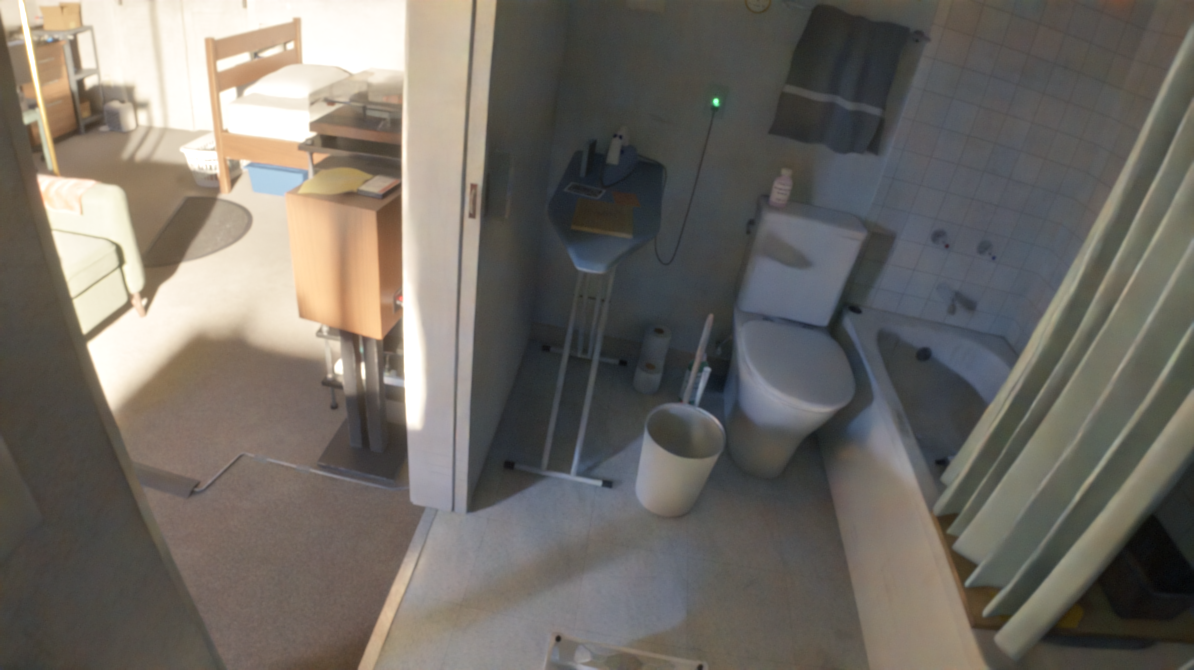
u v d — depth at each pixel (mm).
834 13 1750
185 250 2888
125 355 2184
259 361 2281
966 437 2247
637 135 2135
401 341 1963
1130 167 894
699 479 1837
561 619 1591
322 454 1910
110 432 412
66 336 357
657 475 1844
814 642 1608
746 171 2148
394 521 1778
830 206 2169
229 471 1825
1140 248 899
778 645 1592
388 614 1524
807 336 2077
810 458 2251
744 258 2235
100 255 2025
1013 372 1256
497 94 1224
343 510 1780
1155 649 1134
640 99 2066
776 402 1839
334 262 1493
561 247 2411
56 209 2075
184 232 3030
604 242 1551
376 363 1755
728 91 2004
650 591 1698
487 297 1546
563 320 2591
